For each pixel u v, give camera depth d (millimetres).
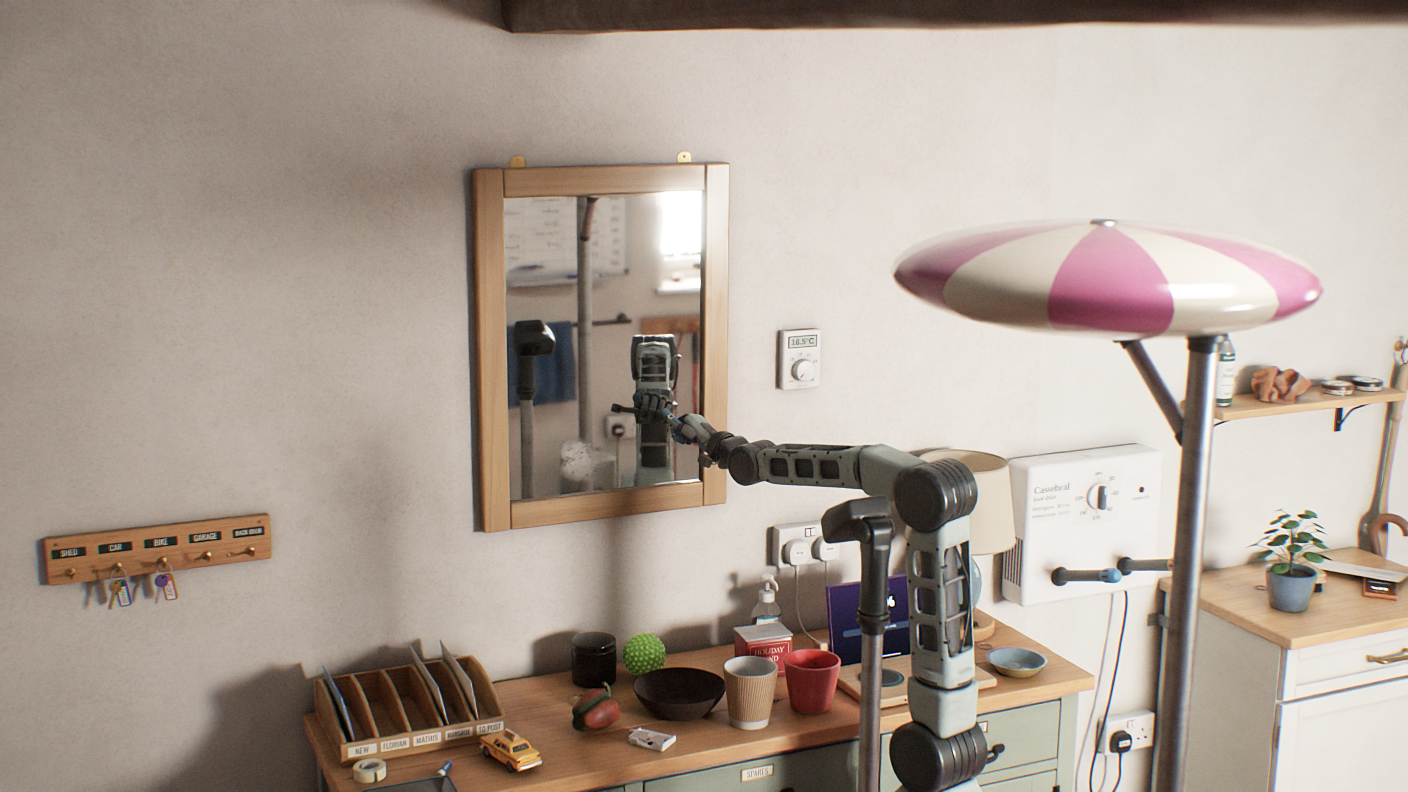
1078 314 1966
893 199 3284
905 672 3120
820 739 2912
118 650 2813
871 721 2425
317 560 2930
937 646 2698
